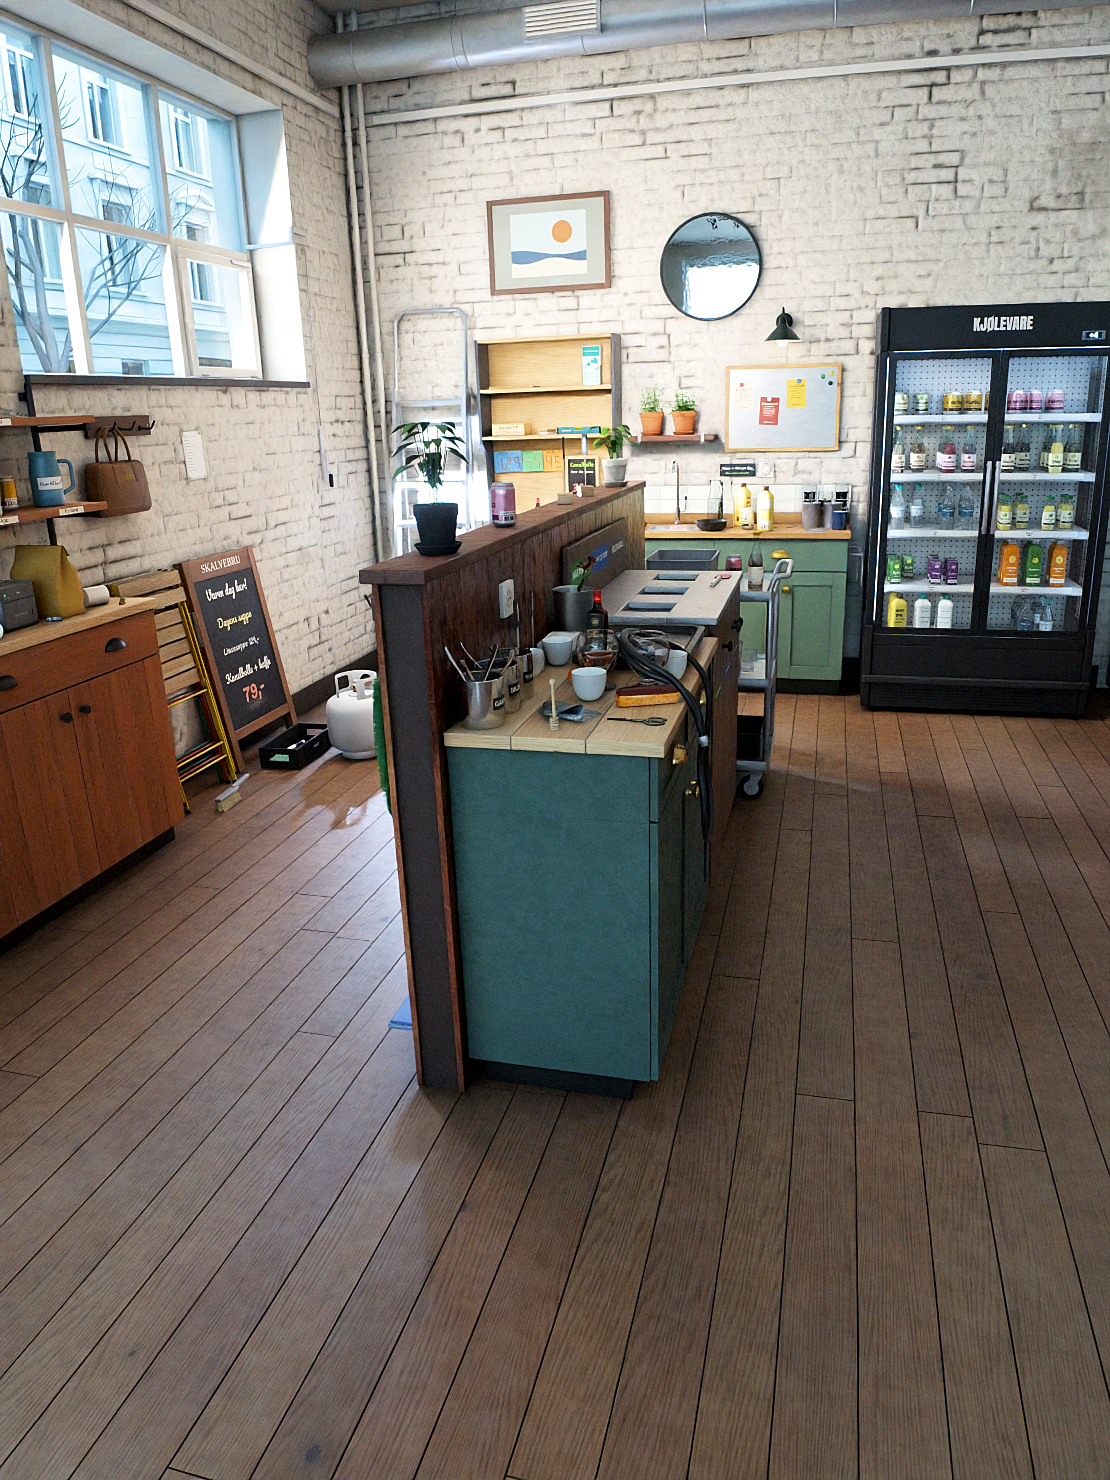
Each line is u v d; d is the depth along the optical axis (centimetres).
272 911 331.9
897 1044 251.5
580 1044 230.2
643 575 373.7
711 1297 180.7
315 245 541.8
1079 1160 209.3
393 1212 203.3
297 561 543.9
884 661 514.8
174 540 438.8
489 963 229.6
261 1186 211.1
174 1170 216.1
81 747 332.1
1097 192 482.7
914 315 464.0
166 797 378.1
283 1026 268.1
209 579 455.2
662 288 547.9
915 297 517.5
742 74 505.4
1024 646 495.3
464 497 590.7
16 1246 195.5
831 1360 167.0
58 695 320.6
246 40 465.6
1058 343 452.3
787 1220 198.0
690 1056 250.4
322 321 554.9
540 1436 156.0
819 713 524.6
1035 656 495.3
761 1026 261.4
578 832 213.6
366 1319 178.3
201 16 430.7
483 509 611.7
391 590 204.6
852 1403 159.2
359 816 409.3
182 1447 155.0
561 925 221.7
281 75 498.1
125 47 404.0
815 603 537.7
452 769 216.5
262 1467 151.7
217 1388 165.4
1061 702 498.8
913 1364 165.4
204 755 466.4
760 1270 186.1
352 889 345.8
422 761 214.9
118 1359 170.6
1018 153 485.7
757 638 551.4
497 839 219.1
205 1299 183.0
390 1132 226.8
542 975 227.0
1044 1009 263.1
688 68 510.4
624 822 210.2
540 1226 198.6
